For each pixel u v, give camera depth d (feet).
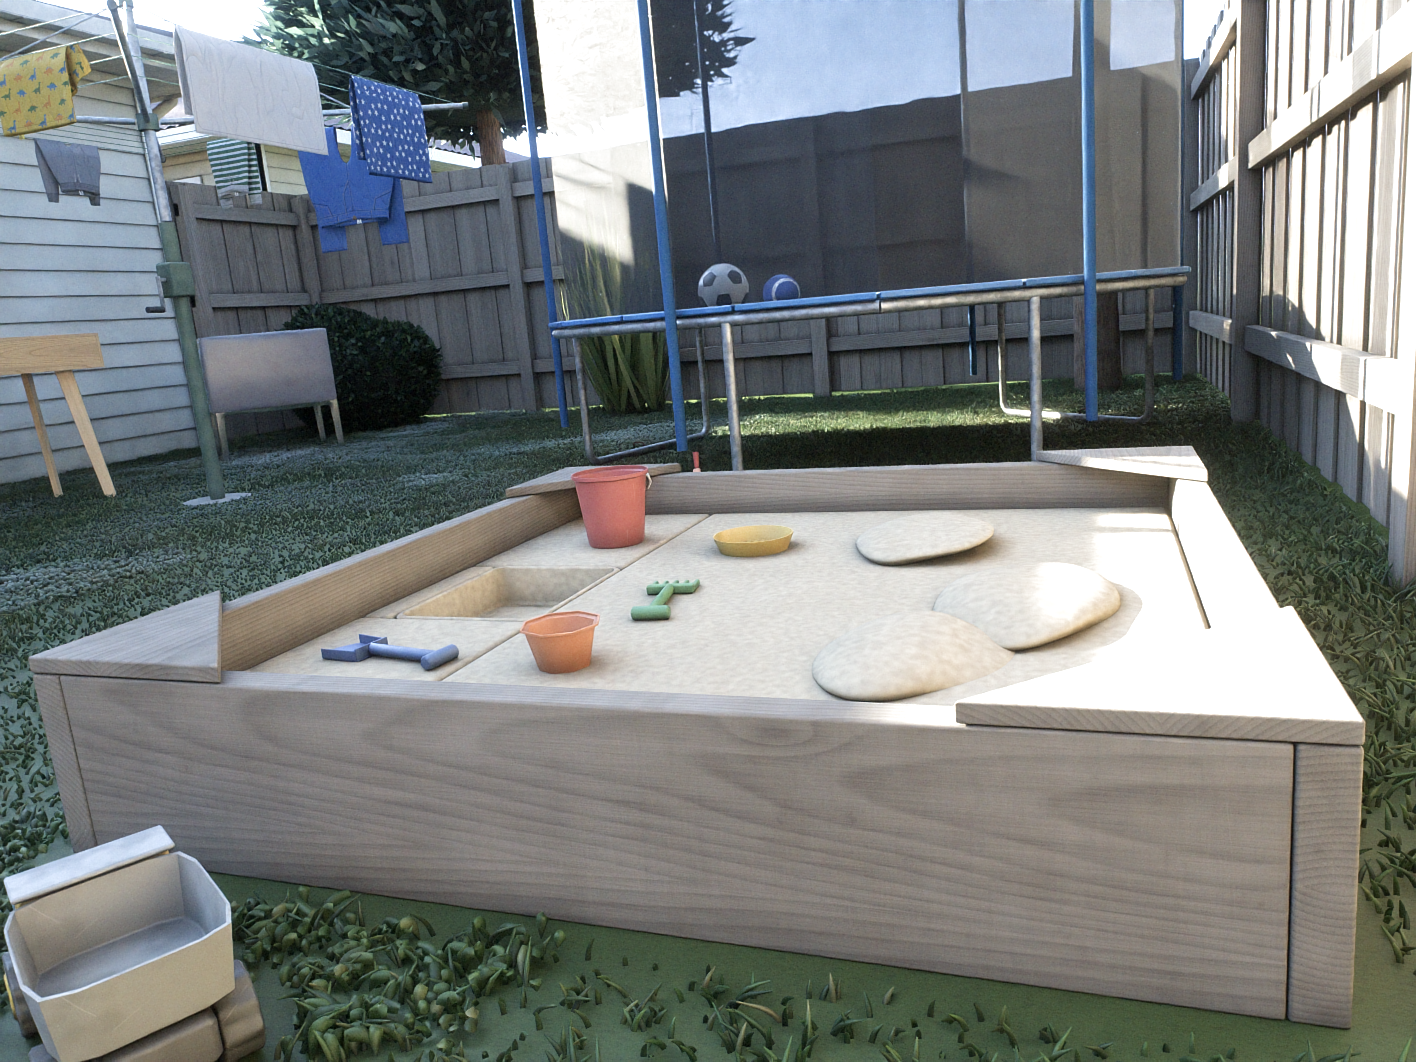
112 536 12.010
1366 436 7.815
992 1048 2.697
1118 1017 2.771
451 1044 2.845
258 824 3.825
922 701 3.781
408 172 14.017
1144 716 2.646
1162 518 6.323
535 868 3.429
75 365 15.080
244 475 17.205
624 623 5.093
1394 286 6.901
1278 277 11.143
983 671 4.000
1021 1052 2.674
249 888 3.836
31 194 19.718
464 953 3.200
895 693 3.794
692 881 3.228
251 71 11.409
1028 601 4.508
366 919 3.561
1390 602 5.529
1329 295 8.778
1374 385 6.848
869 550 5.904
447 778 3.471
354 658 4.835
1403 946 2.927
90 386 20.810
